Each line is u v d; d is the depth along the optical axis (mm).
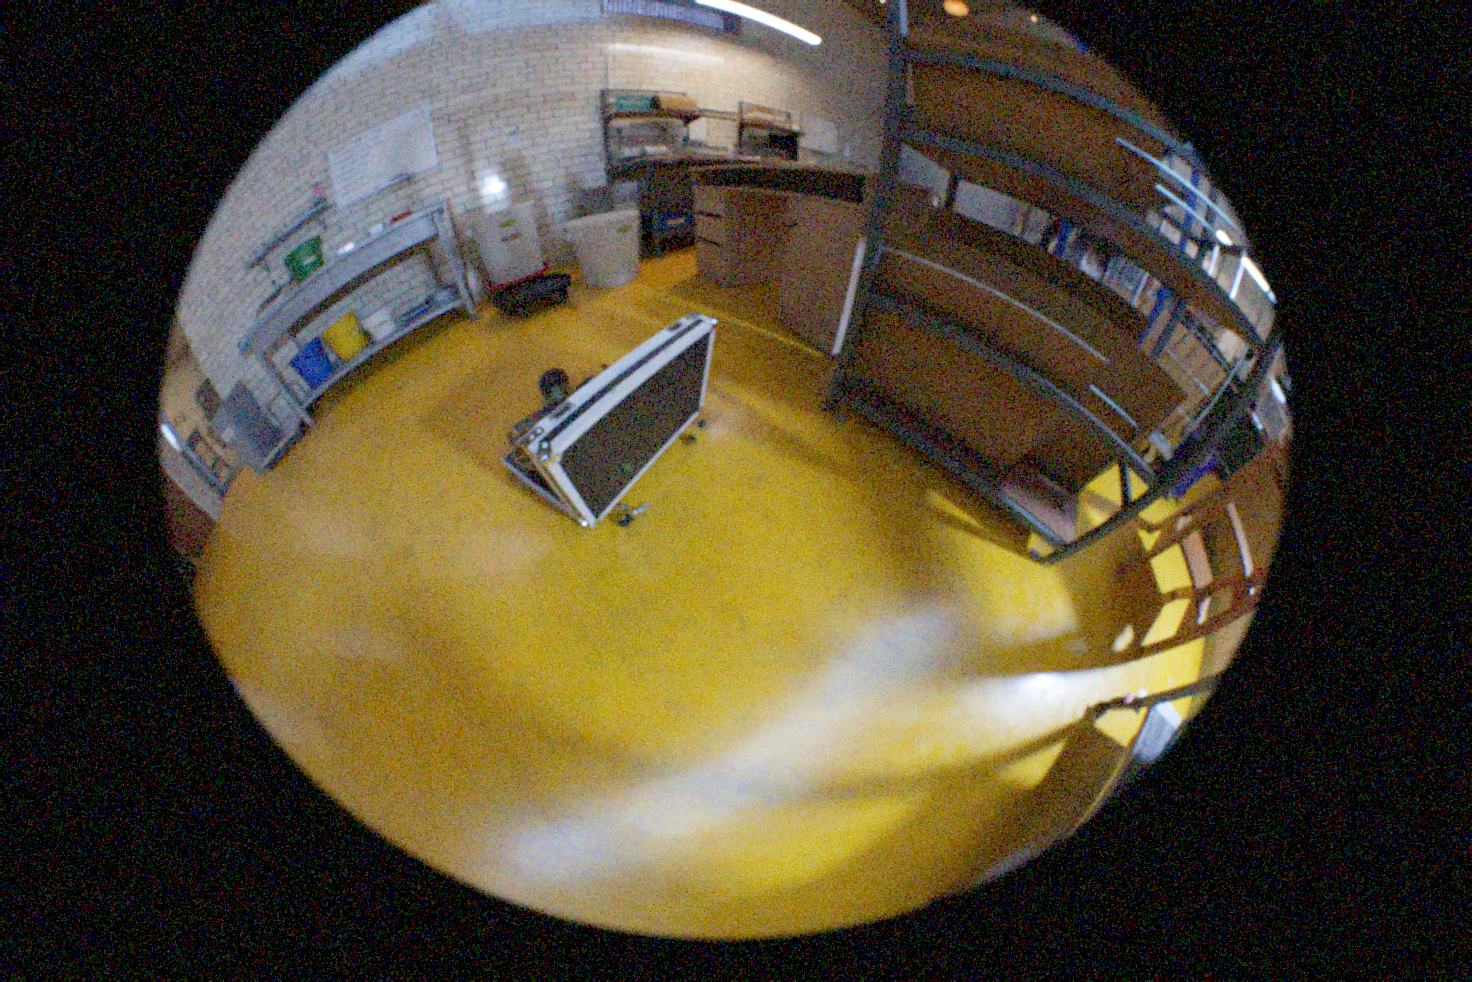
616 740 357
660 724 393
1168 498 531
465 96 625
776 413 963
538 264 1797
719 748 358
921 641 488
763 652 507
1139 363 287
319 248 531
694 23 819
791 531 697
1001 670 388
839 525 703
